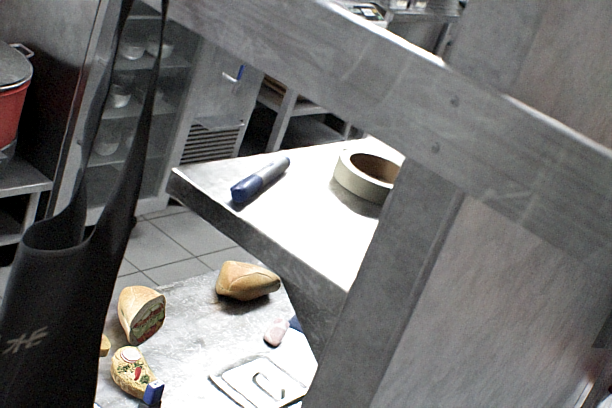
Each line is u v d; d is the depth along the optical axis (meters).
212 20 0.863
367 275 0.825
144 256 3.707
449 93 0.729
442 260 0.789
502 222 0.865
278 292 2.031
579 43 0.782
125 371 1.584
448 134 0.735
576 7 0.737
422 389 0.944
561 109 0.831
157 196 3.715
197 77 3.519
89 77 3.100
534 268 1.026
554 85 0.787
